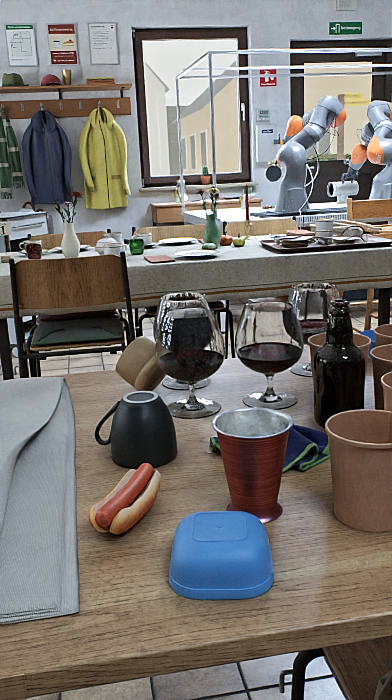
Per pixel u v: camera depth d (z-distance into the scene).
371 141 4.555
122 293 2.579
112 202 5.689
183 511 0.749
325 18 5.699
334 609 0.574
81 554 0.674
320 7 5.669
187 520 0.646
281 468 0.714
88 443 0.948
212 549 0.597
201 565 0.591
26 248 3.109
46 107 5.473
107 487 0.814
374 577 0.615
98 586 0.621
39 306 2.539
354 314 4.908
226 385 1.169
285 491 0.783
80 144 5.500
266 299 3.371
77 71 5.463
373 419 0.743
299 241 2.896
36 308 2.542
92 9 5.364
